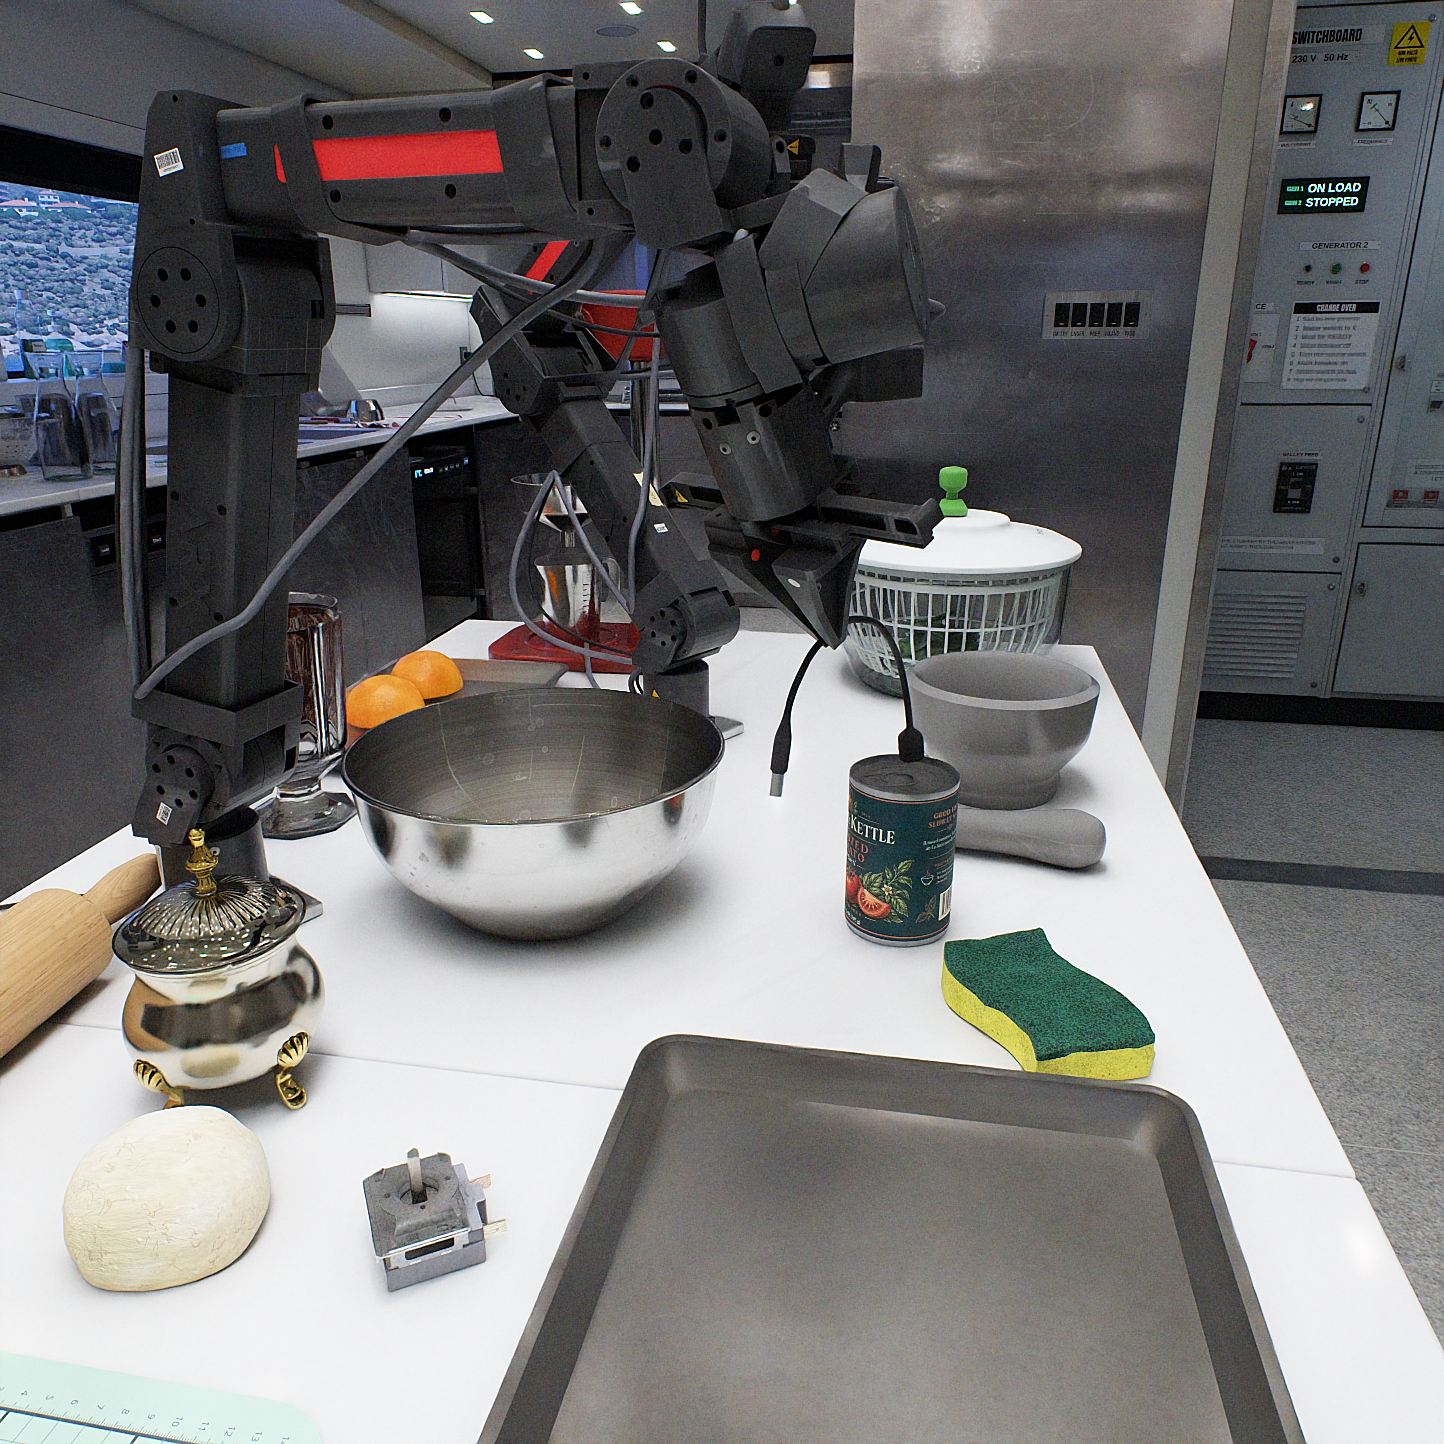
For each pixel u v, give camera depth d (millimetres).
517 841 596
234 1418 379
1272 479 3337
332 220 515
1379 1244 452
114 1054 578
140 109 3280
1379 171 3039
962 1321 417
